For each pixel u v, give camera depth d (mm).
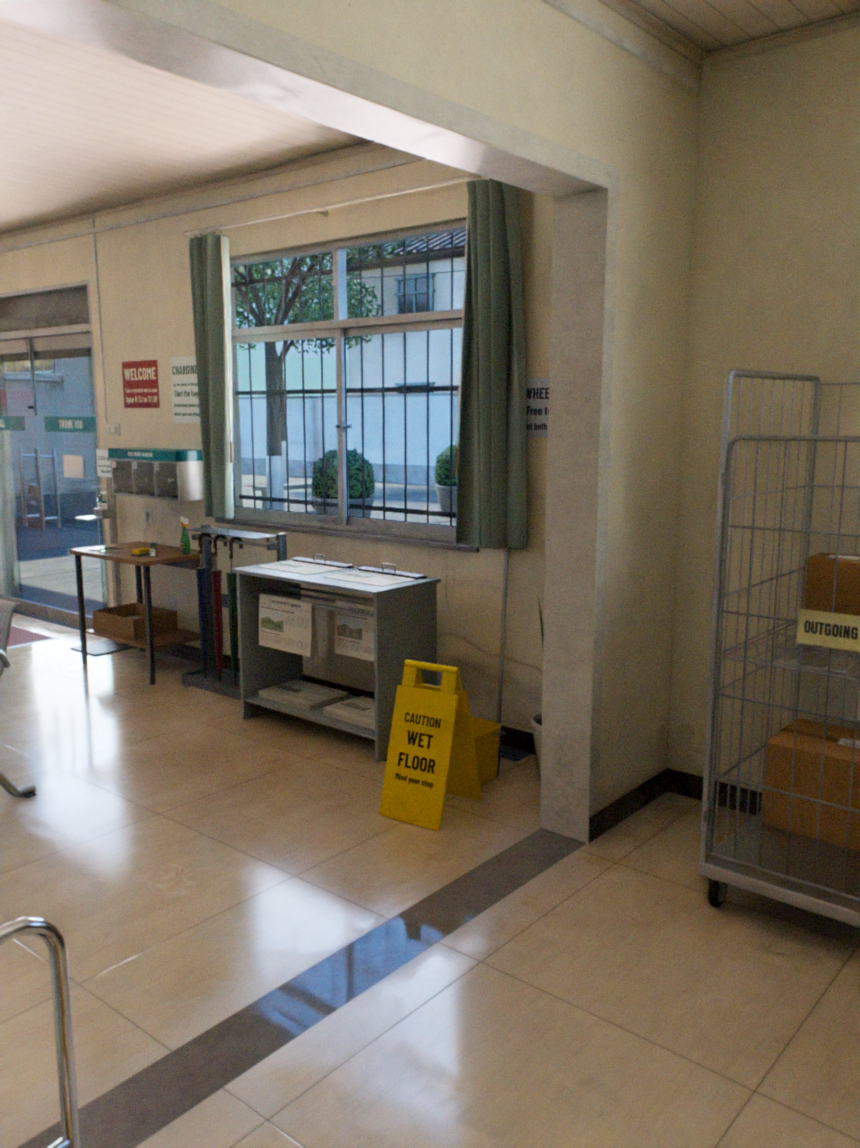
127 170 5116
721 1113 2163
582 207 3170
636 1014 2508
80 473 6739
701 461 3699
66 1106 1433
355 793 3953
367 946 2821
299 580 4457
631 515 3488
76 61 3567
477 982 2644
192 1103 2192
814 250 3336
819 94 3266
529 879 3224
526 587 4317
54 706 5149
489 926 2930
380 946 2821
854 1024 2479
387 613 4237
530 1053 2356
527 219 4063
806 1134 2106
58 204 5953
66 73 3691
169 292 5738
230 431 5312
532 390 4154
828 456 3393
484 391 4115
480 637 4530
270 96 2214
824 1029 2457
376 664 4226
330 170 4761
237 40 1948
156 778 4124
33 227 6612
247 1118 2145
